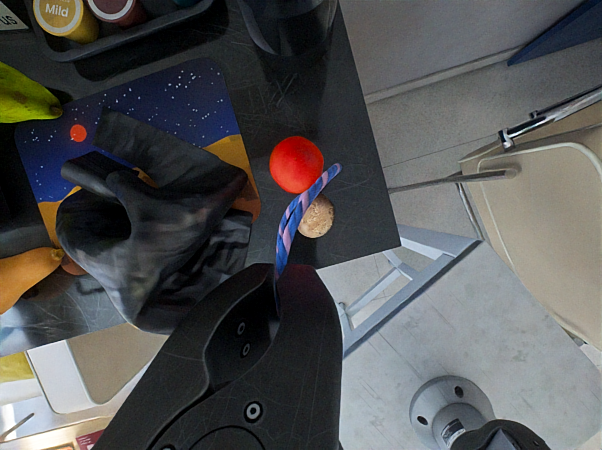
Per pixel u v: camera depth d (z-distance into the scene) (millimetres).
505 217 618
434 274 336
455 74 1083
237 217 284
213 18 270
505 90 1096
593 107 658
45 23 245
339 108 273
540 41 920
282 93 274
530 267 603
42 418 1345
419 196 1153
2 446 1176
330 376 76
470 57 979
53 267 285
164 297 255
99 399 694
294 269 137
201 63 273
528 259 595
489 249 311
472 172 726
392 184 1153
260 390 73
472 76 1096
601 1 733
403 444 339
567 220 425
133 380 1301
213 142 280
